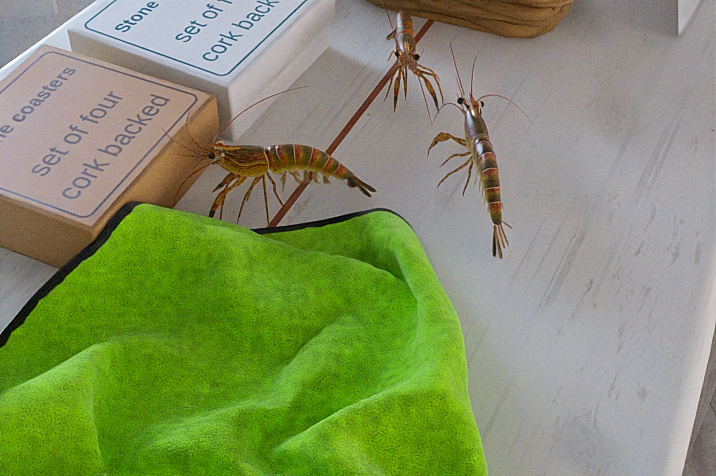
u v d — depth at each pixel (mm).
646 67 722
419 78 662
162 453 494
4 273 591
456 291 582
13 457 476
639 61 726
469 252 602
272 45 661
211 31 670
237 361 545
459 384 514
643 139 670
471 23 749
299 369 525
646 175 647
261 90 667
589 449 512
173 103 620
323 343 542
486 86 707
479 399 532
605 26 755
